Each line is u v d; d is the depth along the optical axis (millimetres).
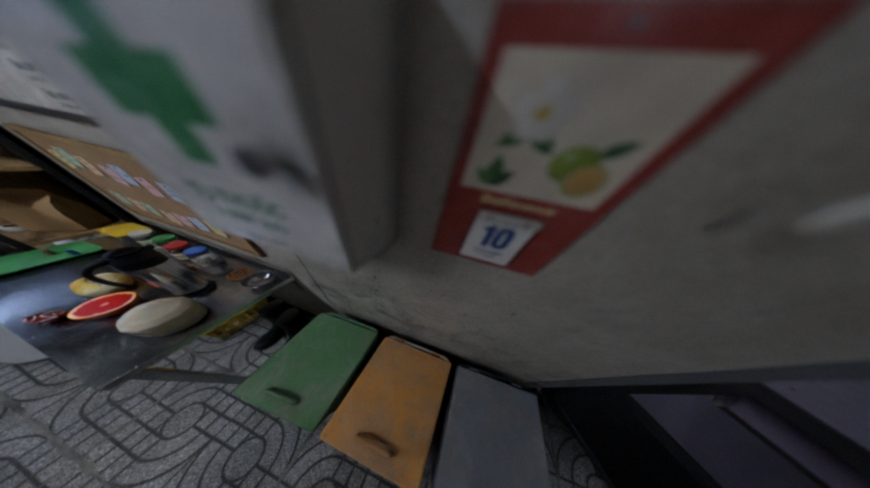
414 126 191
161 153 177
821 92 106
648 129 137
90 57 119
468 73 149
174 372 514
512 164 184
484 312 437
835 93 105
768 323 221
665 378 386
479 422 547
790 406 358
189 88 112
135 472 645
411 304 552
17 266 609
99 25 101
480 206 230
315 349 664
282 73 89
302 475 687
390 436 496
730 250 179
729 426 569
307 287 808
